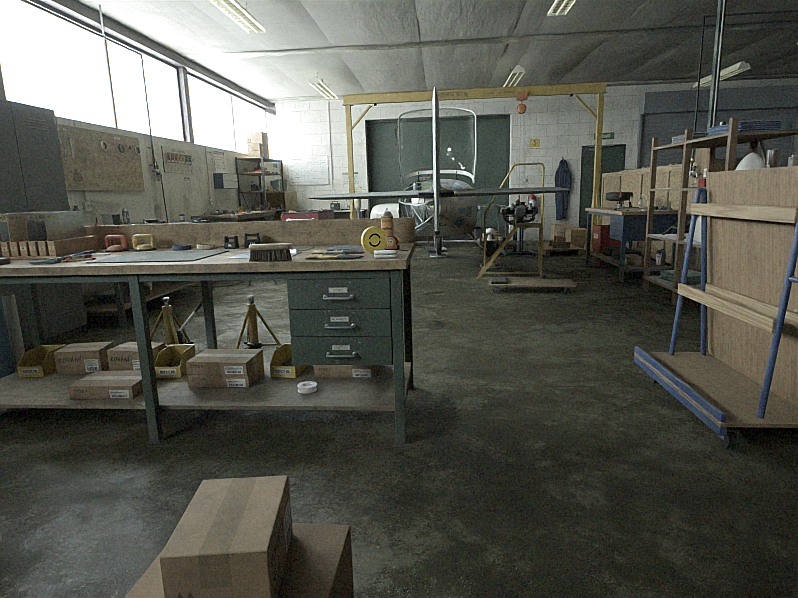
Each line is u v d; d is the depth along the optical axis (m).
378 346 2.330
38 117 4.152
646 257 5.695
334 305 2.309
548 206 11.643
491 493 2.005
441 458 2.280
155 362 2.918
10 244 2.715
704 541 1.699
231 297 6.139
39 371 2.989
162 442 2.513
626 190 8.686
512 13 6.247
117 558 1.705
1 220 2.859
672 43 7.804
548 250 8.996
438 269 7.844
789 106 10.555
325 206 12.069
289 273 2.297
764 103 10.583
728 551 1.649
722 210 2.596
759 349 2.580
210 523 0.900
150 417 2.492
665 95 10.710
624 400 2.836
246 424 2.684
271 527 0.884
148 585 0.941
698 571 1.568
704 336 3.048
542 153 11.427
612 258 7.185
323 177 11.931
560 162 11.325
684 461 2.193
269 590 0.841
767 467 2.127
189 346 3.113
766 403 2.216
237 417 2.773
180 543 0.850
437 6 5.917
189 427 2.669
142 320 2.394
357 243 2.997
